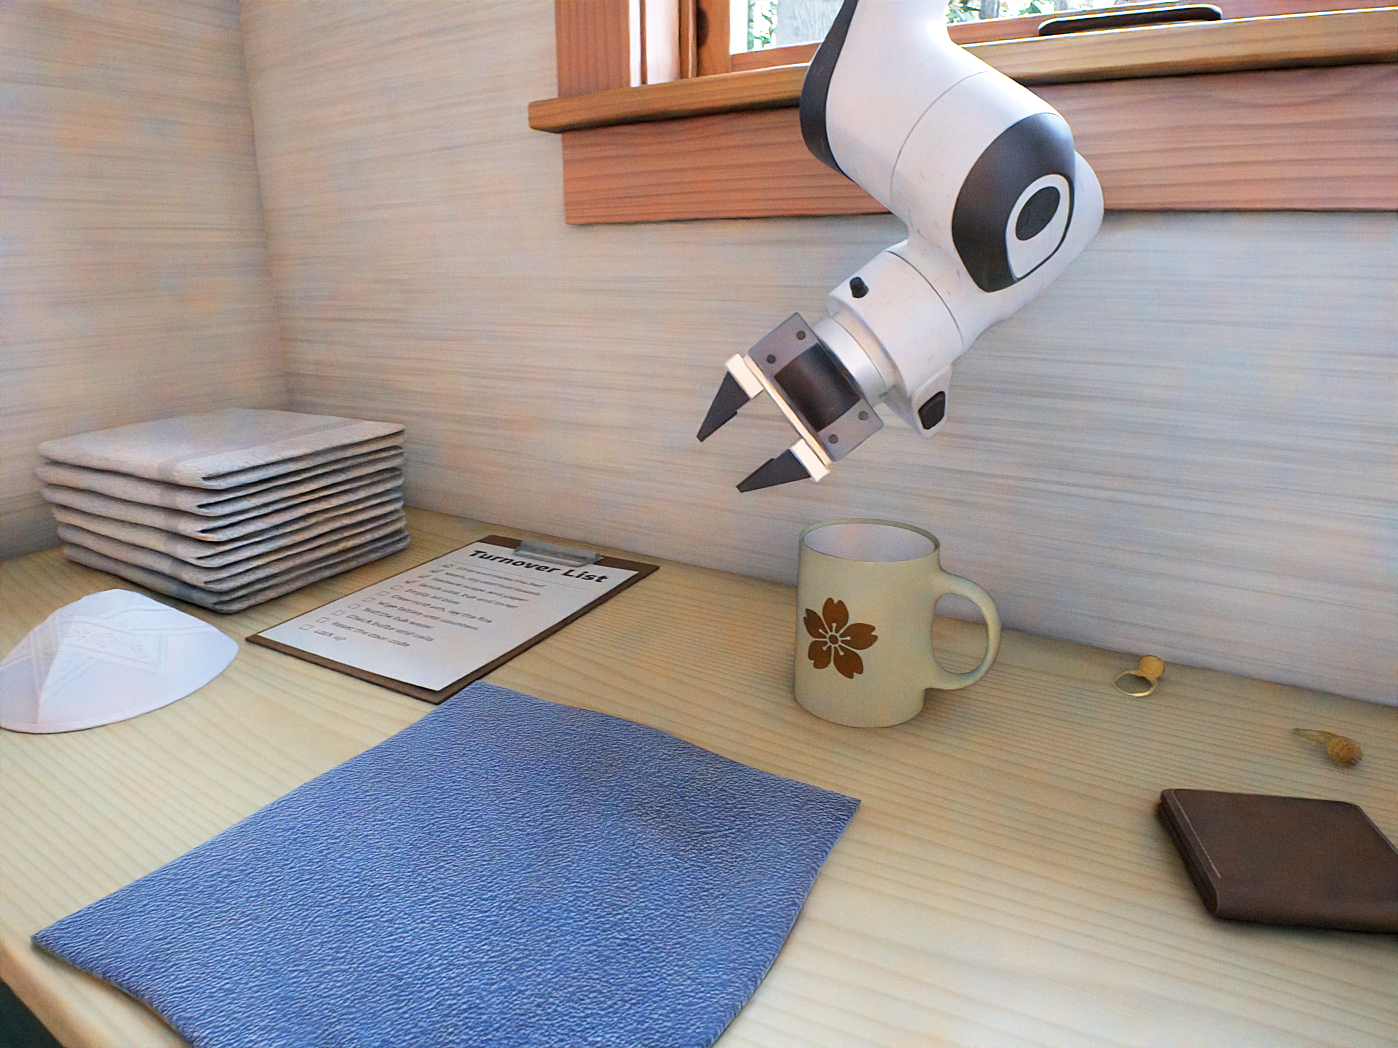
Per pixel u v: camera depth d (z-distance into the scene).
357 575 0.840
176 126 0.980
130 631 0.594
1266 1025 0.328
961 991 0.351
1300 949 0.366
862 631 0.539
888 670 0.547
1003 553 0.703
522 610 0.744
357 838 0.444
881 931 0.386
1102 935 0.379
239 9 1.017
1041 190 0.429
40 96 0.851
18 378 0.881
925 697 0.588
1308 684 0.605
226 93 1.024
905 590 0.532
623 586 0.802
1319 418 0.558
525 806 0.473
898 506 0.741
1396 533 0.551
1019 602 0.707
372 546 0.873
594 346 0.867
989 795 0.486
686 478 0.852
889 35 0.455
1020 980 0.356
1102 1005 0.342
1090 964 0.363
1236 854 0.405
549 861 0.428
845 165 0.497
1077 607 0.682
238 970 0.354
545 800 0.479
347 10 0.921
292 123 1.020
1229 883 0.386
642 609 0.756
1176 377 0.598
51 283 0.893
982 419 0.682
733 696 0.603
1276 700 0.586
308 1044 0.319
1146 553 0.642
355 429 0.864
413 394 1.034
